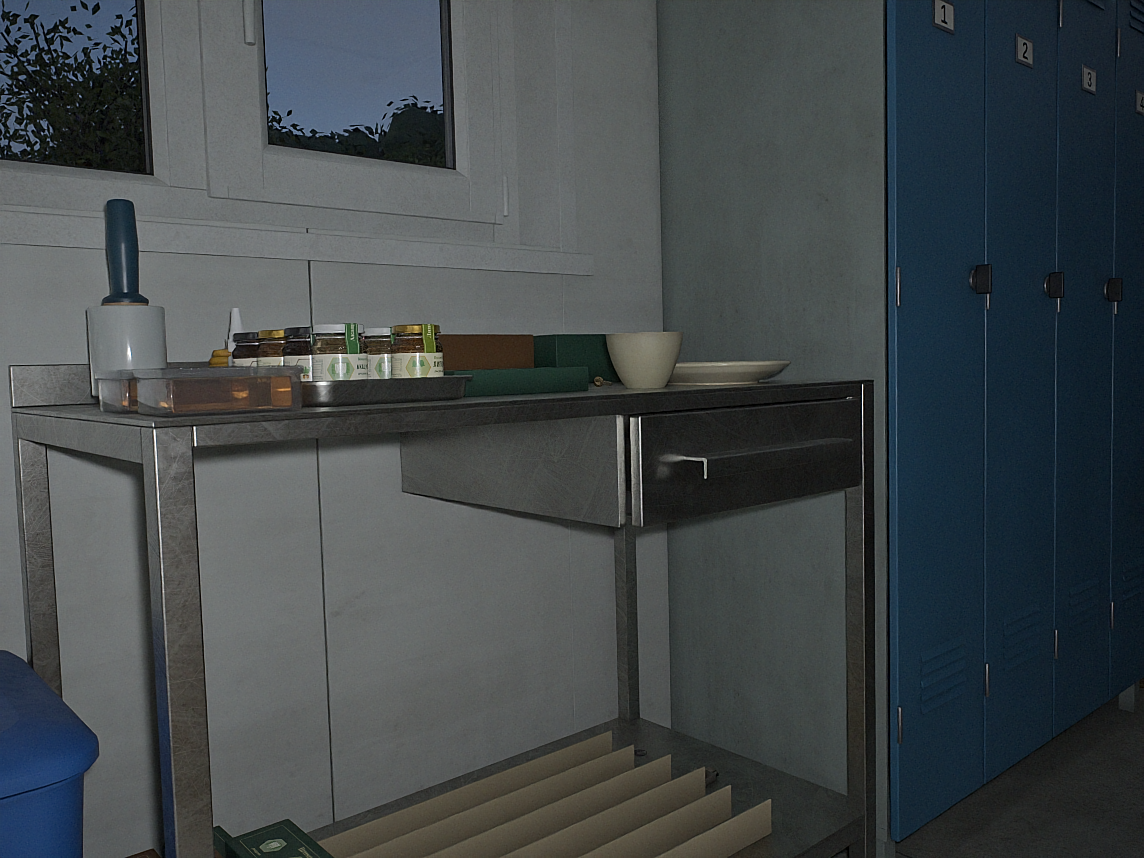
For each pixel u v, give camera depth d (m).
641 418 1.050
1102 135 1.977
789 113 1.584
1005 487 1.731
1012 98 1.699
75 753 0.779
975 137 1.613
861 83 1.480
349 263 1.398
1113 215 2.041
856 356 1.517
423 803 1.349
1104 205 1.996
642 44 1.782
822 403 1.278
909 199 1.478
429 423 0.868
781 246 1.614
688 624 1.835
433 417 0.870
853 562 1.373
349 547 1.413
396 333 0.952
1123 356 2.096
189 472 0.726
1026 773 1.989
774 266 1.627
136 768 1.222
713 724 1.802
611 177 1.741
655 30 1.804
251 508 1.312
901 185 1.461
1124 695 2.315
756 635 1.709
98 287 1.174
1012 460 1.747
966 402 1.622
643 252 1.802
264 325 1.315
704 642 1.806
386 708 1.464
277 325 1.328
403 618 1.479
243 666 1.311
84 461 1.170
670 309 1.818
